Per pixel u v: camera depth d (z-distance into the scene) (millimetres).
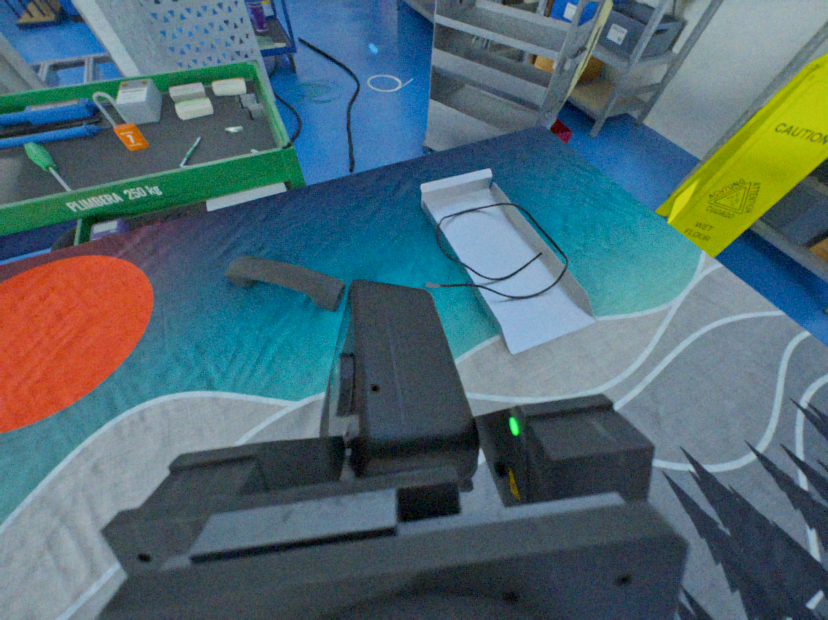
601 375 455
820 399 444
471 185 650
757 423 423
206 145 686
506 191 676
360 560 51
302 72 2720
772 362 473
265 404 420
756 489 381
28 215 536
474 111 1722
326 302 471
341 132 2223
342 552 53
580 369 459
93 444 389
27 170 624
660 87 2146
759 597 327
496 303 516
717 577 335
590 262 572
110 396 421
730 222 1390
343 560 51
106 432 396
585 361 466
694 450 403
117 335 469
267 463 87
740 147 1239
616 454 70
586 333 492
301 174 681
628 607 54
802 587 332
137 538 65
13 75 1567
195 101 751
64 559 329
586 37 1326
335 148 2114
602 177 712
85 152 661
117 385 429
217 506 66
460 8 1514
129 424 402
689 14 1951
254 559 54
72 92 749
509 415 98
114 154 660
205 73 821
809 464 397
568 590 52
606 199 670
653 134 2317
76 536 340
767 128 1170
